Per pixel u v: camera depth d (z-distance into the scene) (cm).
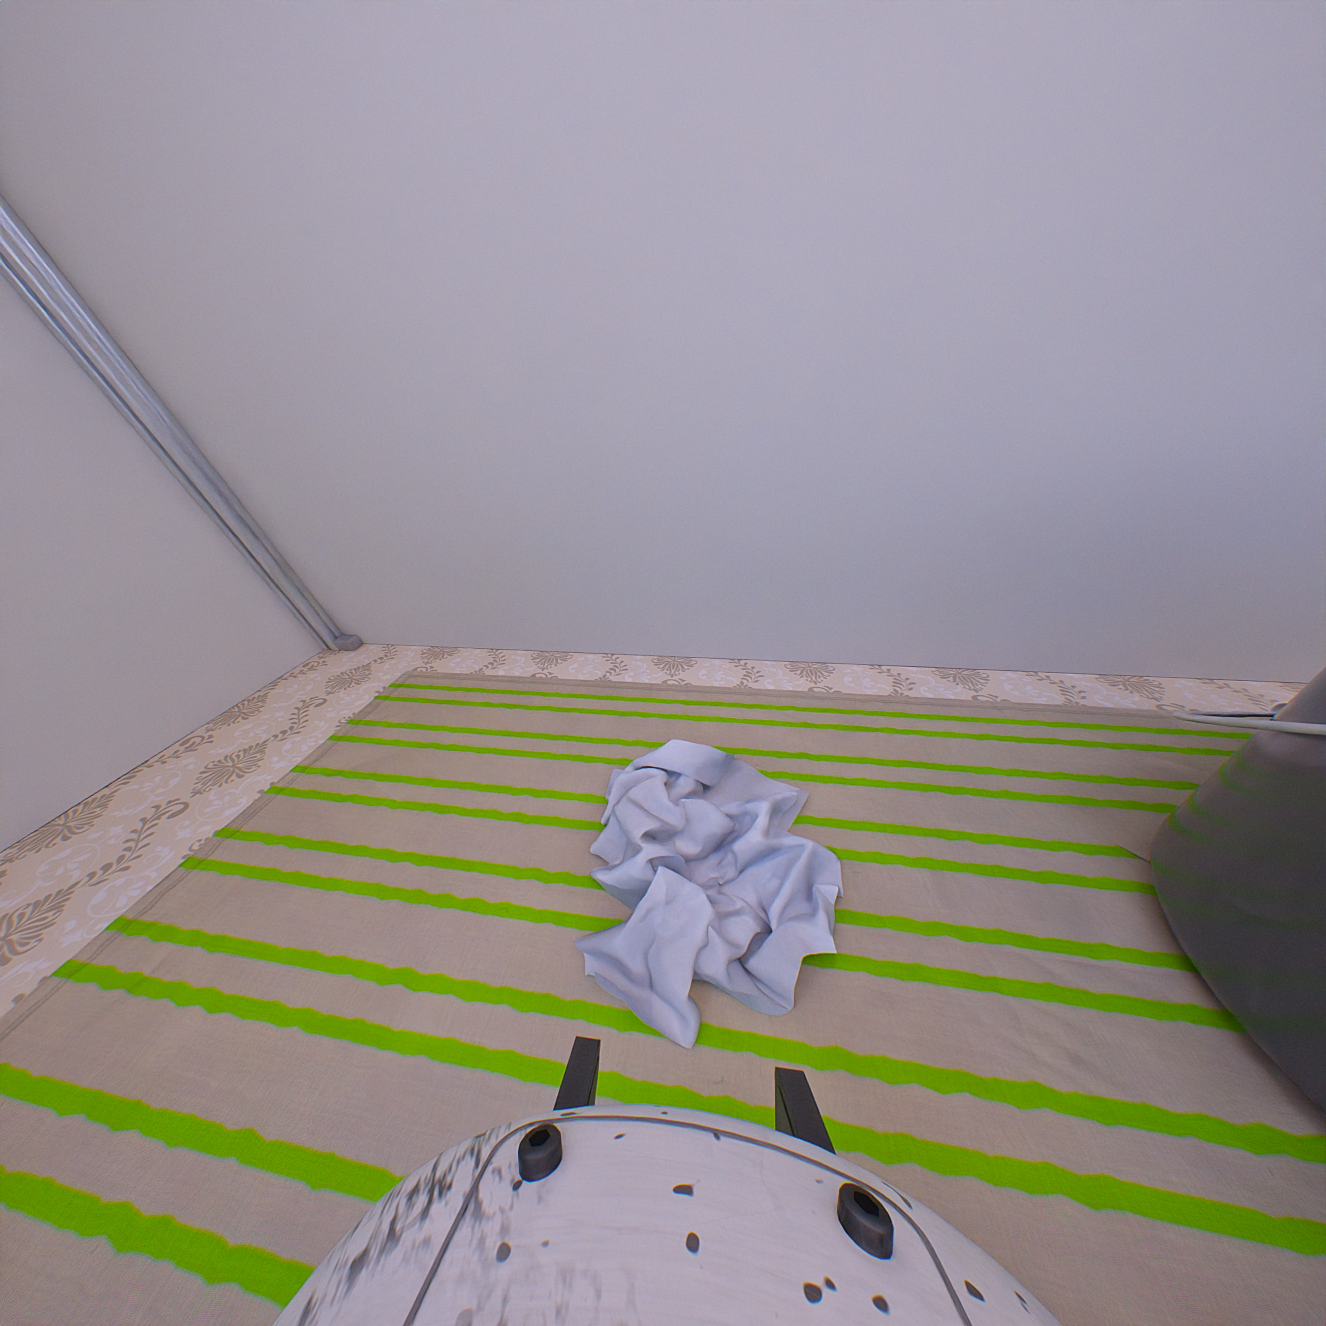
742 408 25.3
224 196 21.7
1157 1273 11.6
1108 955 18.1
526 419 27.5
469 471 30.7
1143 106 16.0
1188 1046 15.6
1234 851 15.3
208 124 19.9
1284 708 16.1
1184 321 20.0
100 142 20.9
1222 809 16.4
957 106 16.6
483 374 26.0
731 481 28.5
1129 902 20.0
